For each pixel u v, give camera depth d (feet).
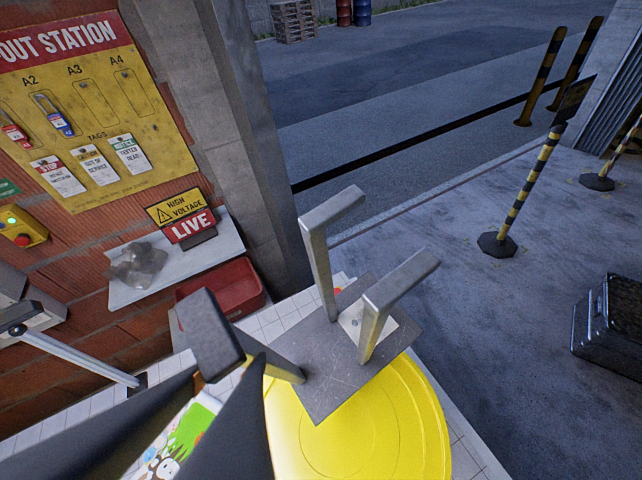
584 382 4.718
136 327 4.951
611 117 8.577
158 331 5.291
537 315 5.646
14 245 3.210
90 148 2.941
